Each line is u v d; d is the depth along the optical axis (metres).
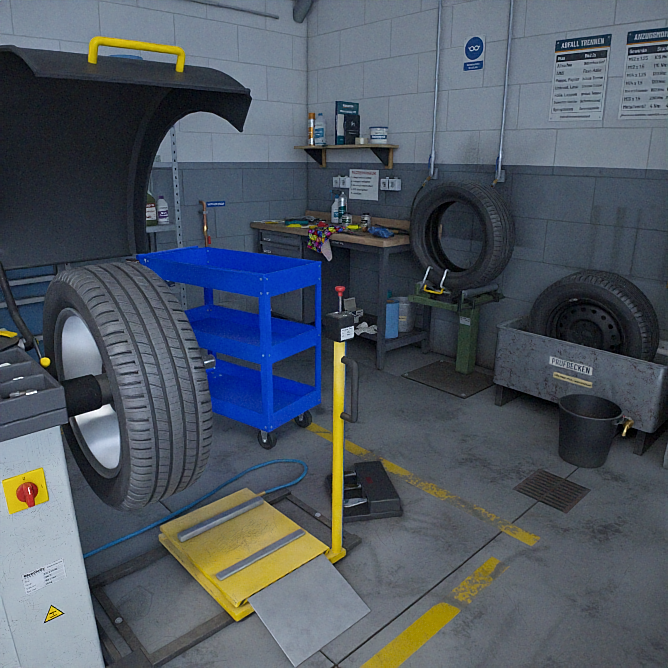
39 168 1.640
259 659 1.468
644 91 2.599
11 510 1.070
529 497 2.213
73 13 3.072
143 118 1.695
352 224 4.109
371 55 3.793
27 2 2.899
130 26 3.308
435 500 2.196
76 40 3.120
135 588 1.713
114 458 1.430
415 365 3.671
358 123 3.921
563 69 2.862
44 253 1.767
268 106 4.126
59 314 1.373
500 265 2.992
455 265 3.305
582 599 1.675
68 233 1.804
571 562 1.839
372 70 3.814
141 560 1.807
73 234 1.817
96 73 1.056
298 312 4.079
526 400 3.135
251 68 3.951
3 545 1.079
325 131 4.115
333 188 4.343
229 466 2.433
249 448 2.590
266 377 2.389
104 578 1.721
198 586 1.729
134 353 1.140
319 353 2.689
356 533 1.996
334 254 4.129
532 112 3.044
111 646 1.323
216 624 1.555
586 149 2.870
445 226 3.641
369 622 1.597
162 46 1.162
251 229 4.284
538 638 1.534
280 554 1.754
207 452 1.294
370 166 4.014
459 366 3.507
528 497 2.213
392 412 2.977
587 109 2.818
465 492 2.250
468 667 1.444
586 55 2.760
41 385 1.110
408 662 1.462
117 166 1.801
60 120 1.550
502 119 3.144
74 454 1.500
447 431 2.768
